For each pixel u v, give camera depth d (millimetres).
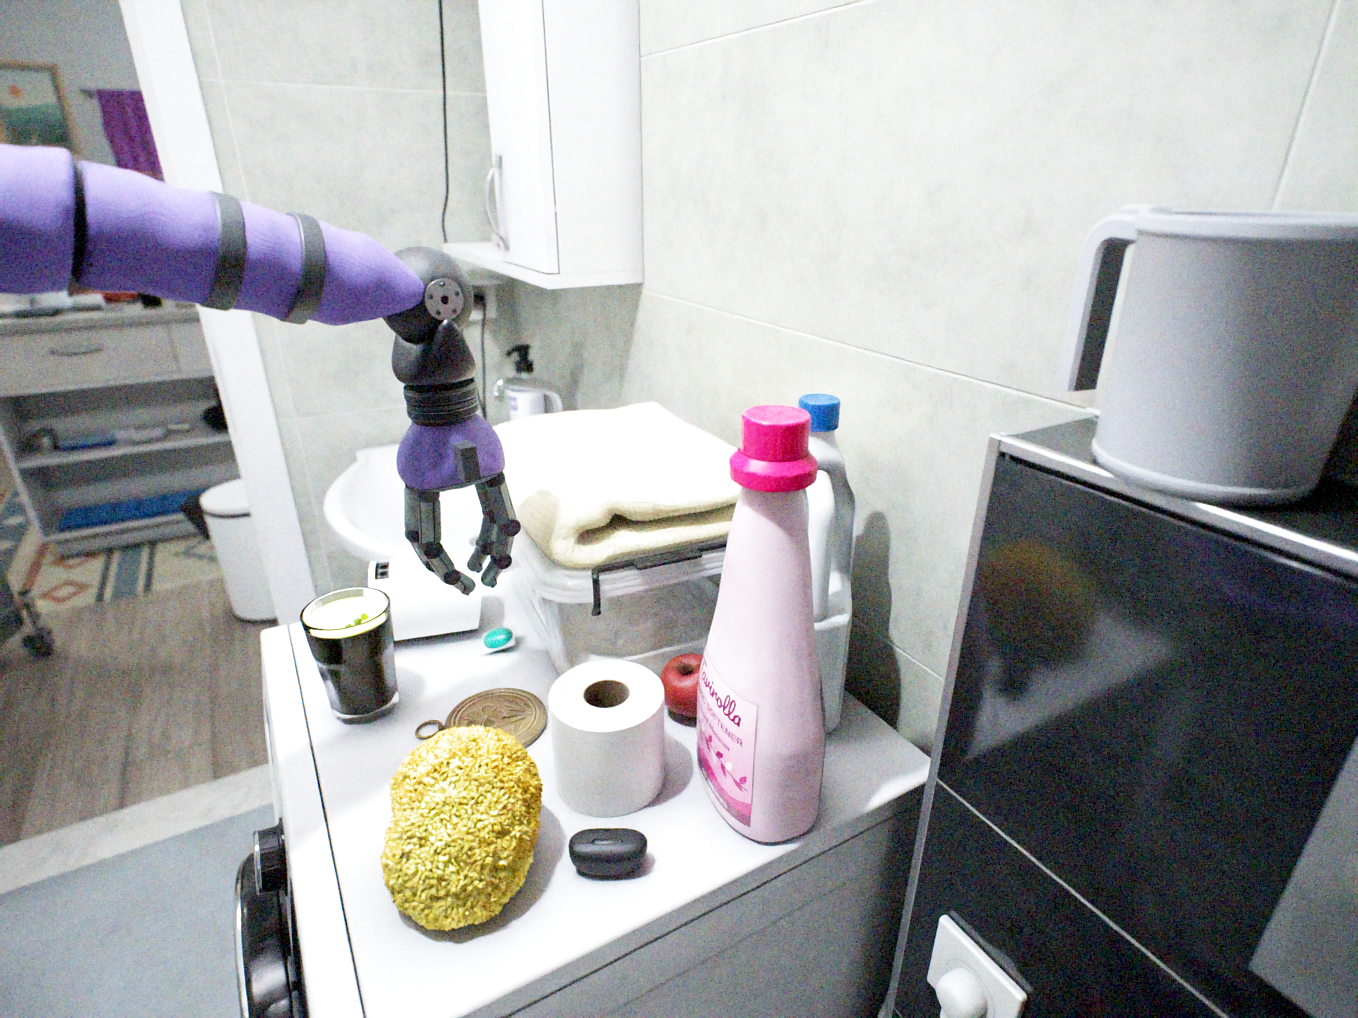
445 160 1374
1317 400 376
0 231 407
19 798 1830
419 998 534
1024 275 597
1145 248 406
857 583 853
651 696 687
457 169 1537
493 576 710
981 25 584
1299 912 398
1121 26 499
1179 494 414
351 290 546
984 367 647
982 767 592
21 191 412
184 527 3136
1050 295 581
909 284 699
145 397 3090
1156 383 407
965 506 696
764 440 553
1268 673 399
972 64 598
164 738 2026
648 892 614
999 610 545
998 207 604
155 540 3097
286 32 1322
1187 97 475
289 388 1529
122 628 2510
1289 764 400
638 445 932
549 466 813
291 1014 699
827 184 764
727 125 886
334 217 1459
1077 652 497
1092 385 519
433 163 1511
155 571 2858
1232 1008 455
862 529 827
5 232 408
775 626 593
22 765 1931
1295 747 396
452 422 639
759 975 715
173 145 1290
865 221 730
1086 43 520
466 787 577
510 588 1061
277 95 1348
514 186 1102
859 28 688
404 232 1530
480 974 550
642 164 1073
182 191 479
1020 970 602
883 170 698
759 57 813
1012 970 609
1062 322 577
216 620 2558
